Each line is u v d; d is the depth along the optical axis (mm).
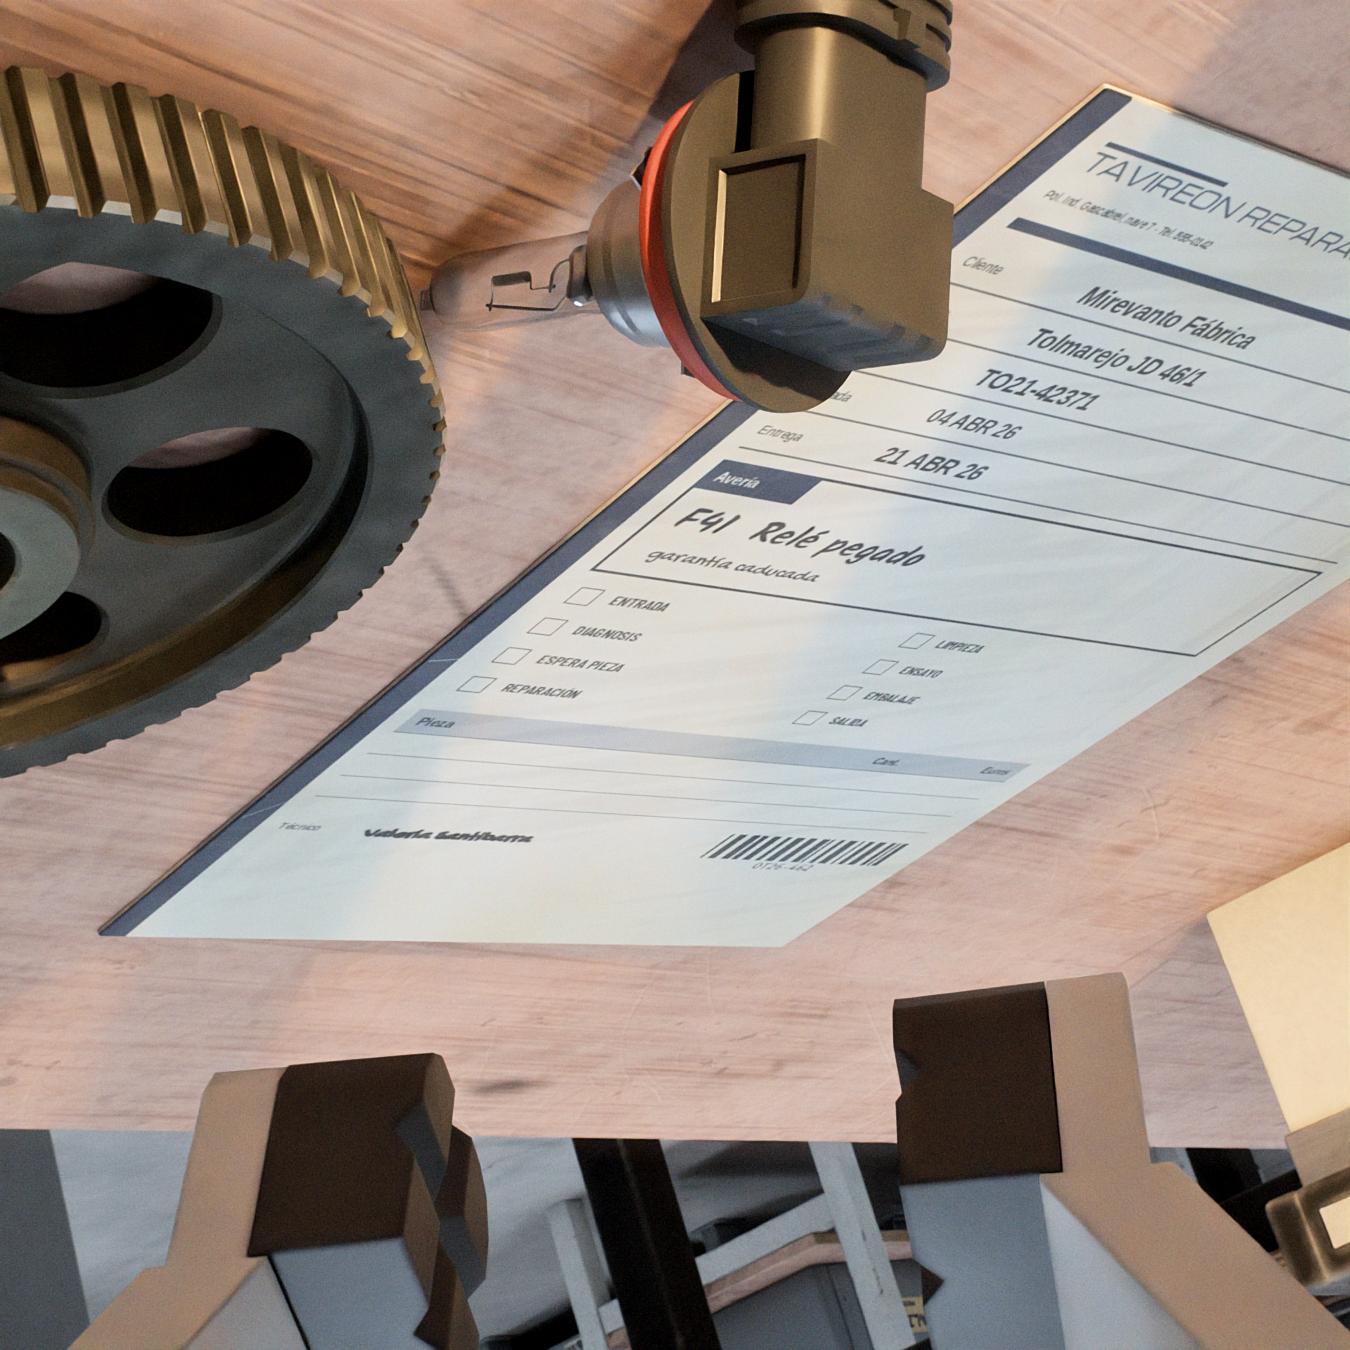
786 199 253
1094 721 469
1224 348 361
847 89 256
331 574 312
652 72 273
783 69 255
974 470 371
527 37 262
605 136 280
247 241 252
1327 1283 561
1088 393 360
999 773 478
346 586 316
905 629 411
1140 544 409
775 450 349
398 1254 166
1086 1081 165
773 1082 615
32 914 411
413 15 255
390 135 269
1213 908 596
